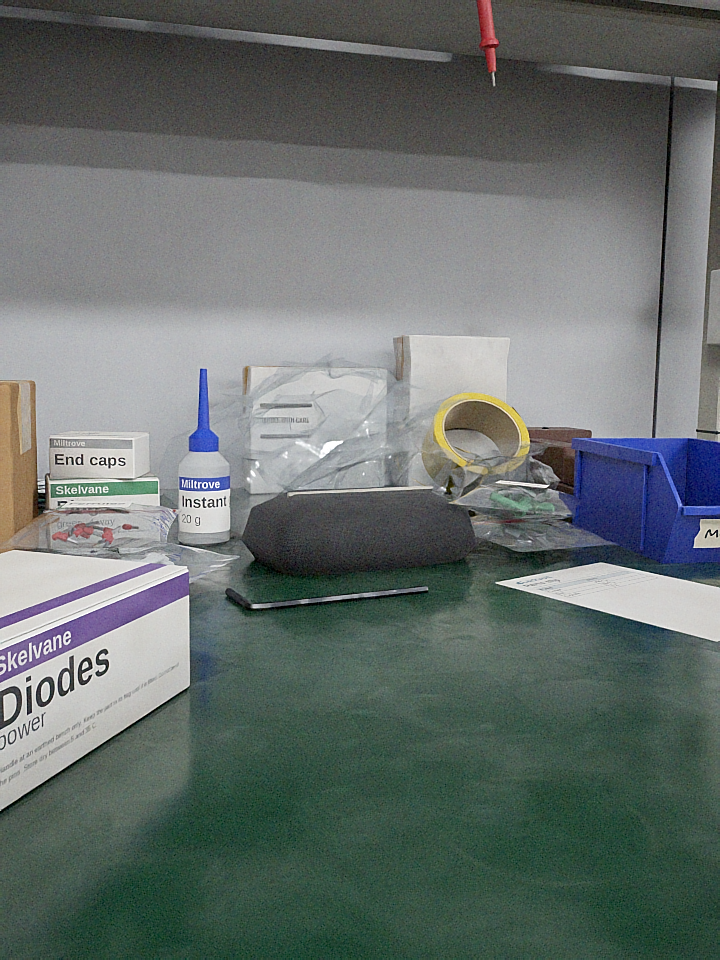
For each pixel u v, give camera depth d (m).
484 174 1.039
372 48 0.992
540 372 1.084
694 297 1.123
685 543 0.621
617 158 1.077
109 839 0.251
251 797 0.277
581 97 1.057
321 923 0.215
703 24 0.840
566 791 0.284
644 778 0.294
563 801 0.278
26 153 0.920
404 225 1.023
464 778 0.292
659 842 0.254
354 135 0.998
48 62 0.915
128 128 0.941
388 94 1.002
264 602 0.490
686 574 0.593
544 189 1.059
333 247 1.007
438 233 1.034
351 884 0.231
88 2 0.865
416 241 1.029
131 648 0.326
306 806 0.272
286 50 0.970
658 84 1.079
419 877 0.235
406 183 1.019
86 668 0.300
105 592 0.320
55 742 0.287
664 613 0.495
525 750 0.314
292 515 0.573
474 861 0.243
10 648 0.264
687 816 0.269
